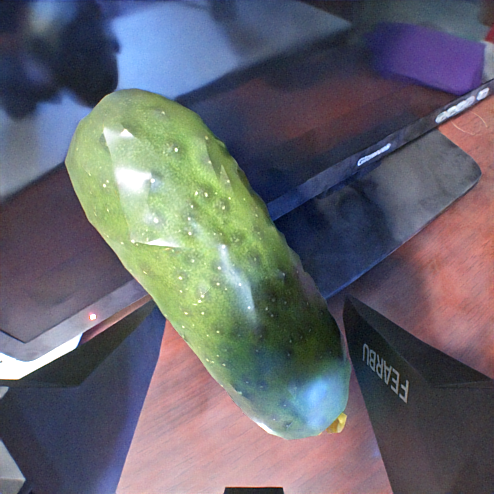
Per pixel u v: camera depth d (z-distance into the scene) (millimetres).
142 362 103
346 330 119
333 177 310
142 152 84
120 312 331
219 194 91
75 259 201
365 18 187
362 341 103
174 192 86
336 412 117
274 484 244
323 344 106
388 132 310
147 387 107
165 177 85
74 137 93
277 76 187
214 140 96
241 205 95
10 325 206
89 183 87
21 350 229
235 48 159
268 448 260
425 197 361
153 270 91
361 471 244
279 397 102
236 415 275
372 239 337
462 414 57
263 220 100
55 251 187
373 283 330
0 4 94
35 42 107
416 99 295
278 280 98
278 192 279
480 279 322
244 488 52
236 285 92
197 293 91
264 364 98
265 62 175
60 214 171
